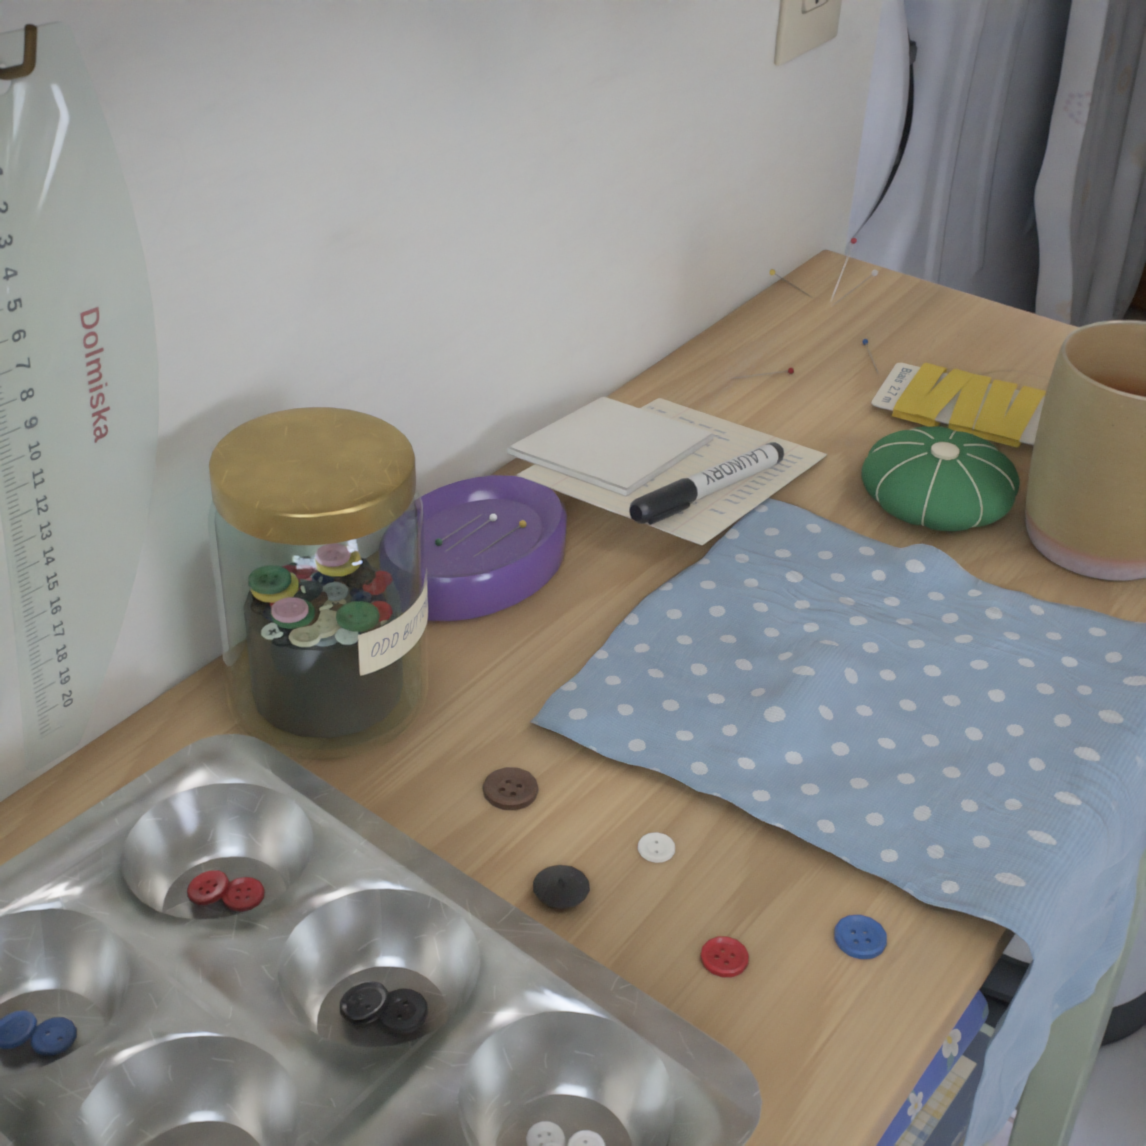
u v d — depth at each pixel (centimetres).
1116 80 227.9
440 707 69.8
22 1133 49.3
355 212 69.4
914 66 200.9
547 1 75.1
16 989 56.7
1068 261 235.0
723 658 72.1
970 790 65.7
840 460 87.4
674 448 84.6
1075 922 68.4
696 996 57.8
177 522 67.3
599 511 82.6
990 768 67.1
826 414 91.4
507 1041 53.1
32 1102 50.1
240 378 67.3
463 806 65.0
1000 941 61.2
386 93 68.3
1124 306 262.9
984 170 224.7
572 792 65.9
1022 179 239.8
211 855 62.1
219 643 72.5
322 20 63.8
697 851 63.5
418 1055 51.9
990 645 73.5
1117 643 73.9
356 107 67.1
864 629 74.0
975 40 204.3
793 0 93.0
